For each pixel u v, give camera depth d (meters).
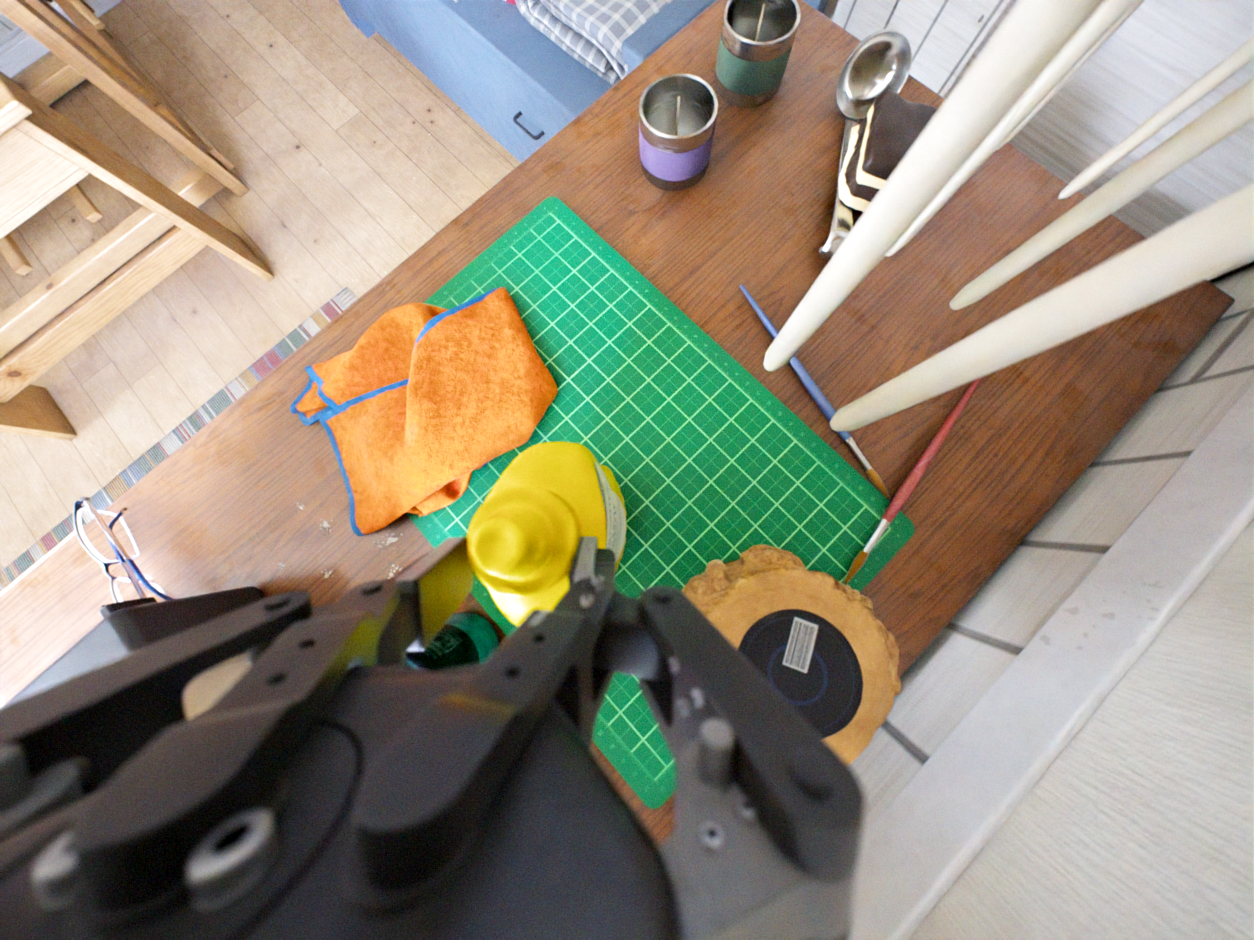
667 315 0.326
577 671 0.071
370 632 0.076
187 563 0.310
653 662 0.088
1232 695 0.156
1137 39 0.299
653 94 0.317
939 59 0.797
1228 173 0.311
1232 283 0.347
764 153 0.352
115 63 1.246
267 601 0.085
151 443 1.280
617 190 0.352
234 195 1.438
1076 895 0.147
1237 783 0.139
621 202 0.350
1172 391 0.303
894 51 0.321
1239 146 0.299
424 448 0.273
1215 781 0.143
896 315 0.320
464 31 0.964
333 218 1.402
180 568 0.309
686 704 0.066
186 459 0.325
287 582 0.304
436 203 1.394
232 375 1.310
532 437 0.313
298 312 1.341
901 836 0.201
